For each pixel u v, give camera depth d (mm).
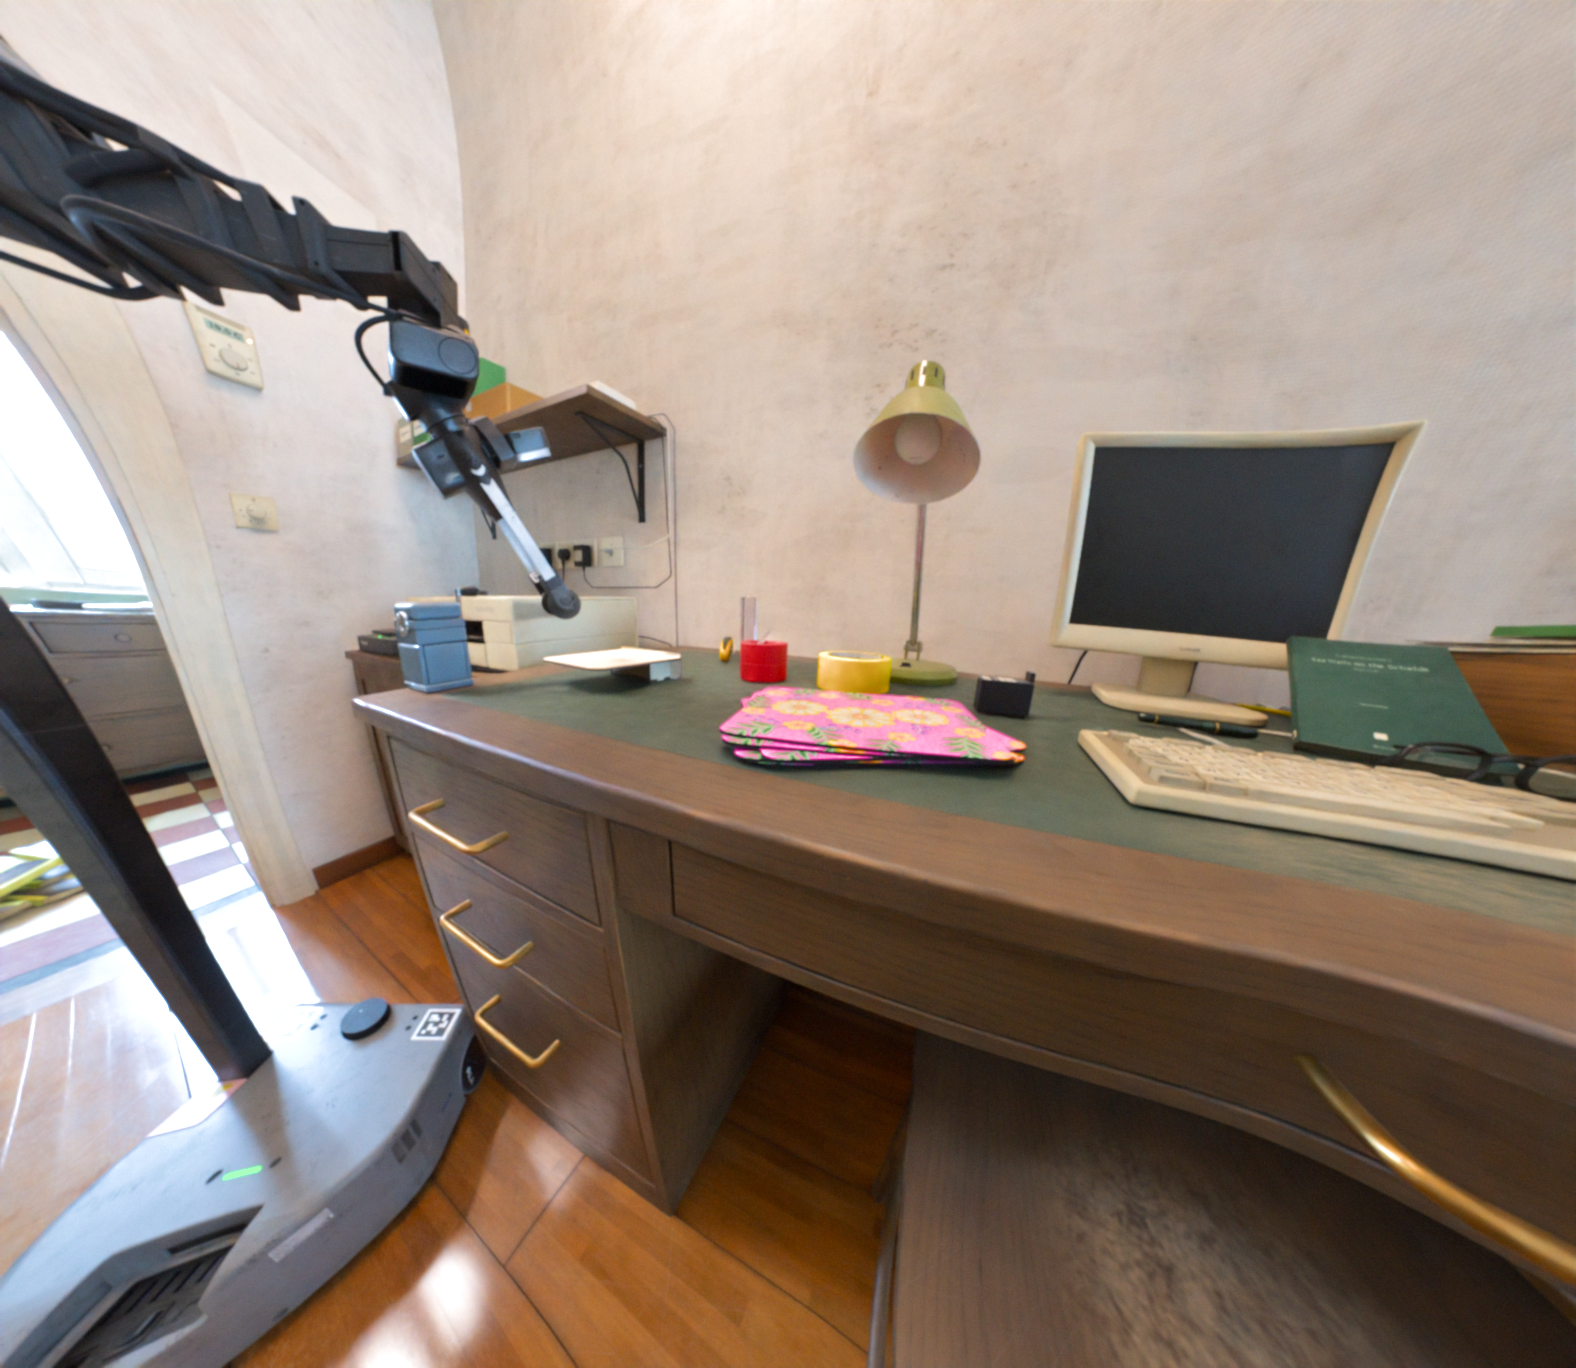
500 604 700
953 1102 312
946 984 218
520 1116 594
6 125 221
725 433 901
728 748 337
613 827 306
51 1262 357
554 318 1021
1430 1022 114
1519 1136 129
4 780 333
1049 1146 273
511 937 433
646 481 1017
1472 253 425
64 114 216
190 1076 578
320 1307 394
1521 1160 130
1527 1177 131
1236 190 478
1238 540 458
